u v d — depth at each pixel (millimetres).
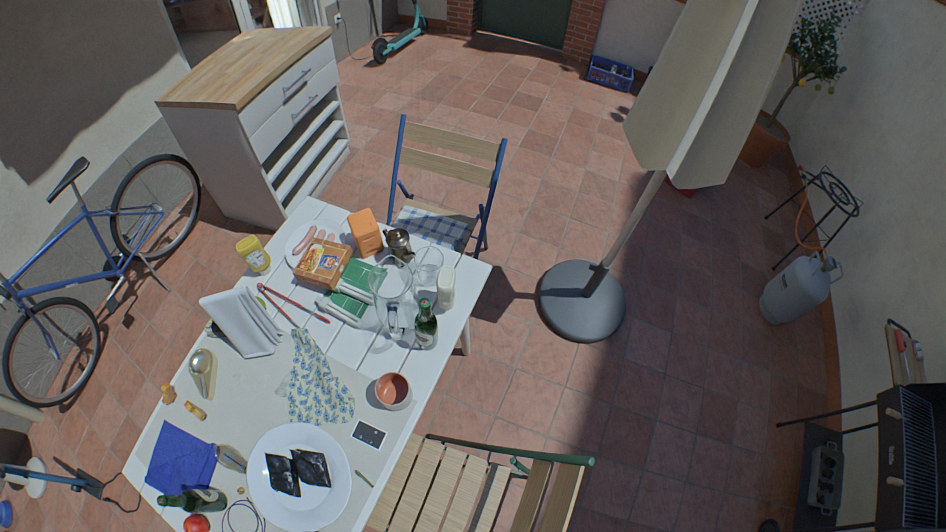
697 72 679
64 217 1267
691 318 1783
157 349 1552
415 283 1018
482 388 1575
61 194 1214
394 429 803
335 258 967
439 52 3231
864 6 1397
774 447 1374
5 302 971
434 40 3401
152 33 1364
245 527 638
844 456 1165
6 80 687
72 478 981
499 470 996
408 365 893
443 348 921
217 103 1200
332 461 738
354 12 2938
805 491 1056
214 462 701
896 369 802
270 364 867
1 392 949
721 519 1211
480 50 3284
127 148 1549
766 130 2326
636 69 3081
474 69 3047
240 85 1260
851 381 1337
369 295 963
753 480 1295
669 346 1697
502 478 983
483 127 2552
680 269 1955
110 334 1558
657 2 2452
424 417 1495
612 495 1317
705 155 818
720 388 1567
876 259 1371
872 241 1431
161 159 1512
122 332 1576
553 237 2034
